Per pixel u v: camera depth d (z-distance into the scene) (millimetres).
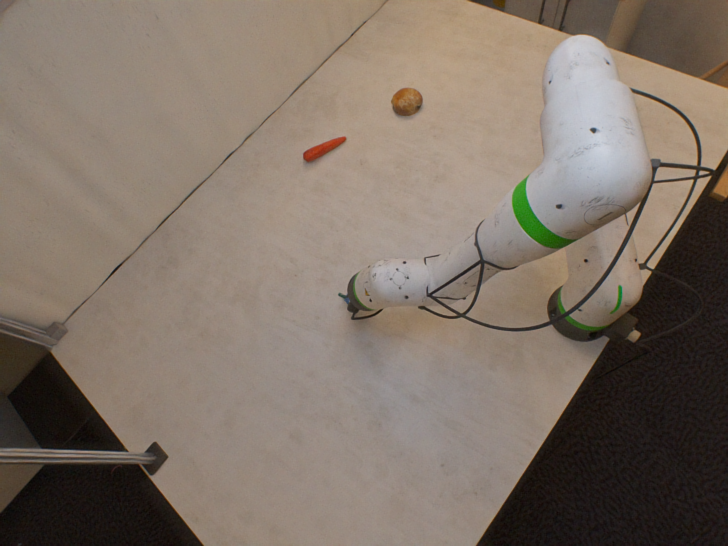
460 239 1193
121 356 1233
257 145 1475
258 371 1141
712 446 1538
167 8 1057
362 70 1533
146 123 1184
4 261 1082
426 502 946
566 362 1013
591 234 875
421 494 954
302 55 1487
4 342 1920
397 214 1262
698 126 1204
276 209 1348
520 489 1594
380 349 1106
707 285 1769
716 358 1652
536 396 994
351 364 1104
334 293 1194
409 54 1524
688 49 1953
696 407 1598
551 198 565
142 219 1341
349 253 1237
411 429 1014
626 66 1335
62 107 999
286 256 1271
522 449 955
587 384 1699
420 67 1489
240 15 1221
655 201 1136
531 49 1433
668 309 1759
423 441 999
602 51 588
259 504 1005
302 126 1473
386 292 845
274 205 1356
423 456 985
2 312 1148
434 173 1298
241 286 1257
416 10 1615
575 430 1641
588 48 589
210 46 1202
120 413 1161
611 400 1660
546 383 1002
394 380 1068
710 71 1819
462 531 912
